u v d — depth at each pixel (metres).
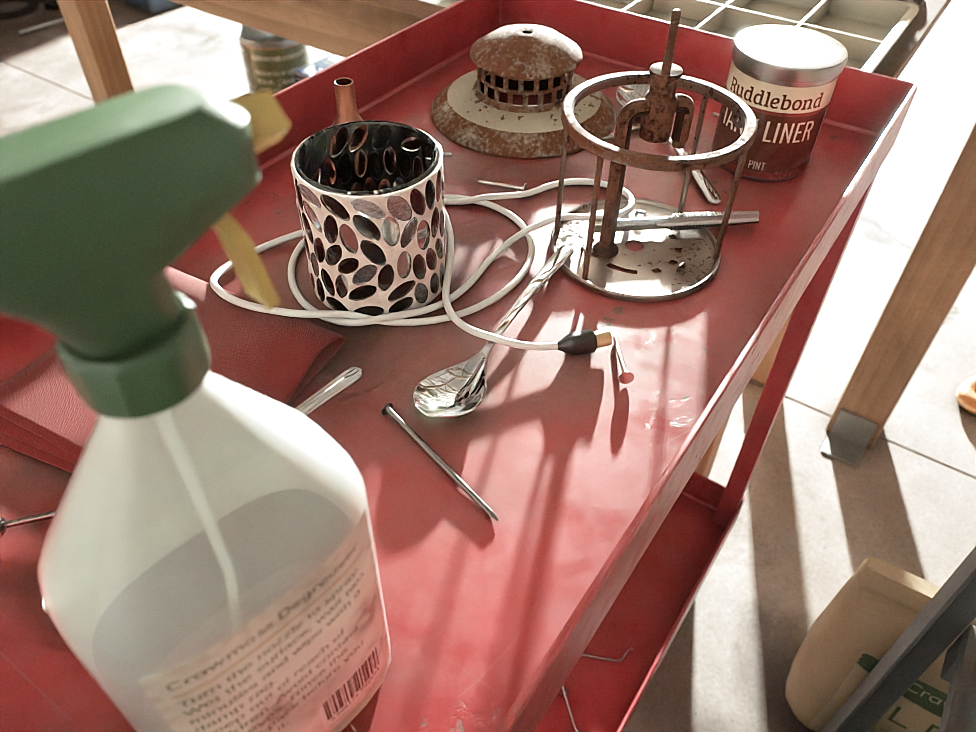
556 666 0.320
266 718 0.279
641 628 1.033
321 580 0.259
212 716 0.256
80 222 0.161
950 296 1.225
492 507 0.424
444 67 0.827
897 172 2.225
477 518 0.419
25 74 2.603
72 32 1.517
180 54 2.735
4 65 2.651
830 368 1.645
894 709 0.961
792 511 1.382
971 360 1.669
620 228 0.599
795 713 1.097
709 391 0.489
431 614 0.379
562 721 0.945
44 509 0.419
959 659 0.763
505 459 0.448
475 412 0.474
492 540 0.409
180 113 0.169
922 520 1.372
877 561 0.927
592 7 0.819
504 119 0.701
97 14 1.495
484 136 0.696
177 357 0.192
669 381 0.495
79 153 0.157
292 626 0.259
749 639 1.209
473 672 0.358
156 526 0.213
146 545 0.213
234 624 0.235
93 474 0.213
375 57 0.741
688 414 0.475
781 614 1.240
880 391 1.398
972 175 1.106
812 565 1.305
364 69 0.735
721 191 0.658
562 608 0.382
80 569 0.219
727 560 1.309
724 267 0.582
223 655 0.239
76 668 0.357
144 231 0.172
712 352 0.515
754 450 1.022
